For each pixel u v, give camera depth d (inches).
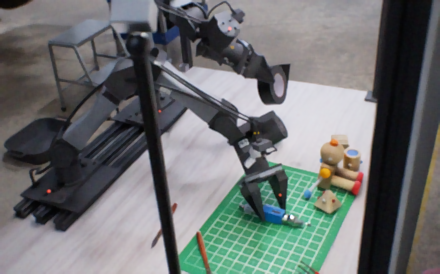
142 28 20.39
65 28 190.62
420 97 15.52
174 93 45.60
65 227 49.48
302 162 56.56
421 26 14.43
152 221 50.04
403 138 16.47
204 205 51.54
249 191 46.56
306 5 194.47
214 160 57.98
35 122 125.96
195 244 46.87
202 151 59.66
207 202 51.90
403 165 16.98
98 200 53.32
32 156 114.26
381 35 62.40
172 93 45.62
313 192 51.97
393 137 16.90
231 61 52.11
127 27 20.37
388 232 18.69
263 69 52.69
